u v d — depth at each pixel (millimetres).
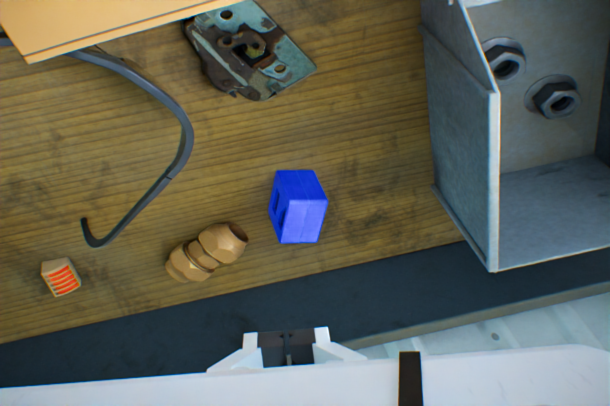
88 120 546
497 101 451
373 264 709
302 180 602
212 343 657
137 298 689
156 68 527
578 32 571
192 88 544
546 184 640
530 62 582
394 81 574
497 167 491
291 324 662
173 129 566
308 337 281
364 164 628
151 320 691
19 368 666
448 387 221
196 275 630
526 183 645
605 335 681
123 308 695
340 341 638
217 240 615
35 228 608
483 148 499
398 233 696
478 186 537
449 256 703
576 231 588
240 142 587
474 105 489
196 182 607
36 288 656
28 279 646
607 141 635
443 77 535
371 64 559
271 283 708
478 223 567
